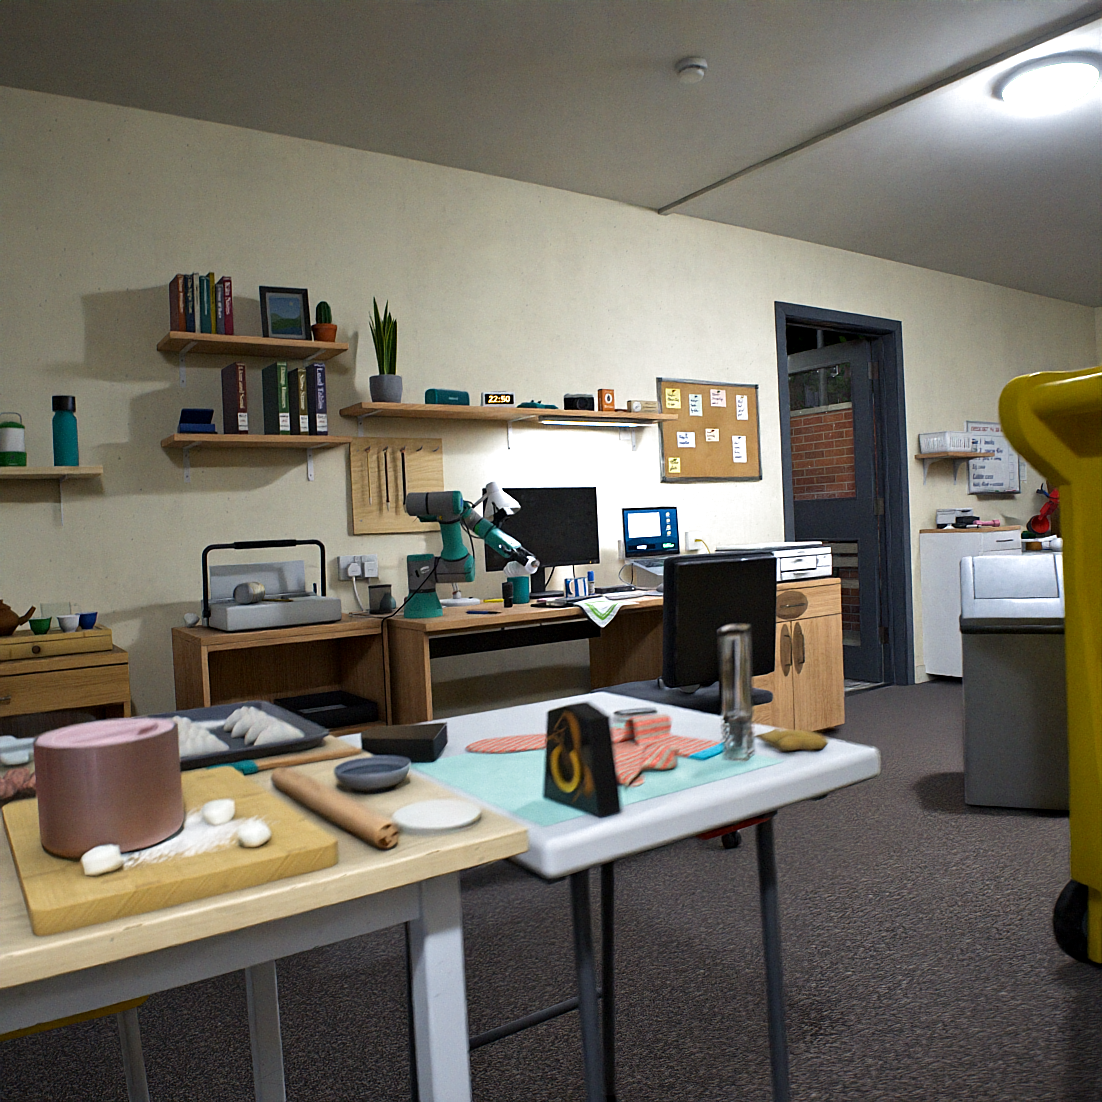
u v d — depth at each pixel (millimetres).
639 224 4145
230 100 2930
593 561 3757
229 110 3000
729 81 2967
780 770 1081
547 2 2461
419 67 2789
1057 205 4294
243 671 3101
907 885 2439
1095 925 1896
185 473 3026
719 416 4402
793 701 4019
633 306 4121
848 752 1146
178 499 3018
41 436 2785
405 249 3489
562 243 3903
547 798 1005
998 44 2748
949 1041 1693
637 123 3269
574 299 3937
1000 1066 1600
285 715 1359
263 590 2881
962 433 5235
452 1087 867
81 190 2846
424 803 919
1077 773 1892
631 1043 1755
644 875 2615
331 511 3319
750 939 2177
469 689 3636
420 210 3525
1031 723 2947
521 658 3774
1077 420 1860
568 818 939
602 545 4013
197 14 2416
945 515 5312
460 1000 873
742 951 2117
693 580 2705
